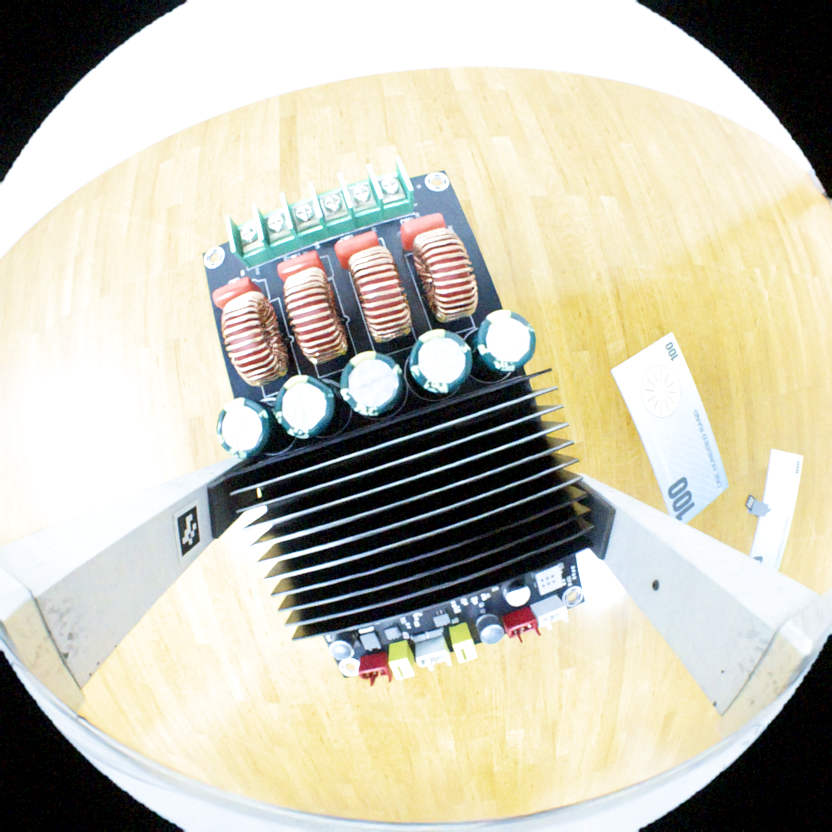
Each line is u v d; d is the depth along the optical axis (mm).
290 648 279
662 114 273
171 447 280
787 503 271
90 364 281
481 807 277
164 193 280
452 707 277
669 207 274
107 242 281
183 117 262
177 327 280
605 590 275
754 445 273
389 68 272
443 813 277
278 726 279
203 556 280
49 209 280
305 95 278
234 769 280
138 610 58
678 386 273
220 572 279
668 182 274
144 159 281
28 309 283
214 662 280
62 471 282
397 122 277
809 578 271
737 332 273
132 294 280
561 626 276
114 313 281
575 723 276
